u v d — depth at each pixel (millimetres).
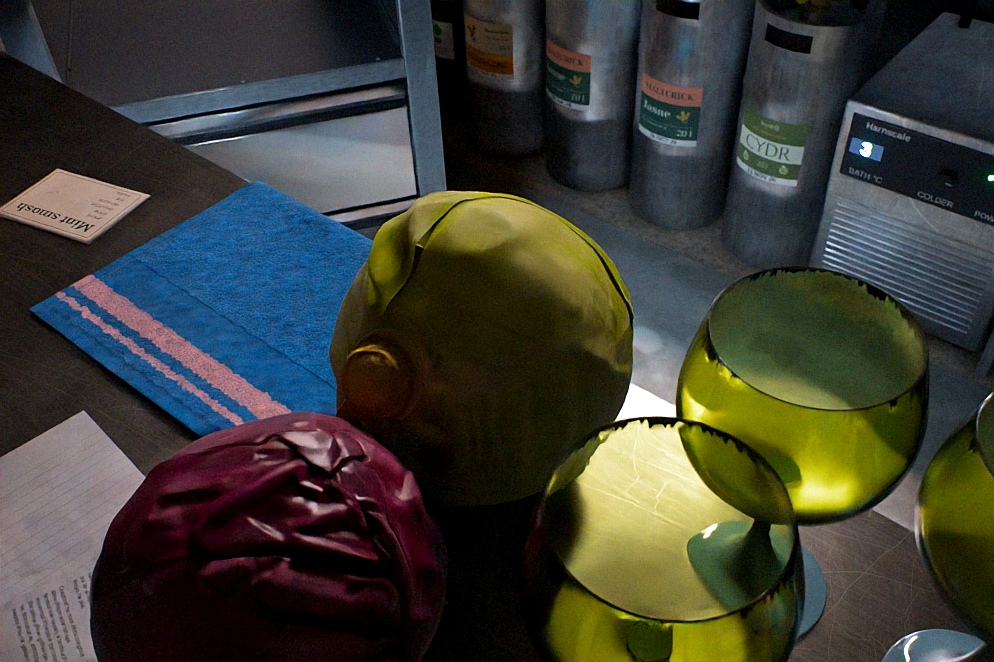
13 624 523
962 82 1788
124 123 916
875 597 518
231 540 377
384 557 399
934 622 506
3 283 743
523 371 461
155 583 376
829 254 1972
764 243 2091
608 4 2051
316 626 379
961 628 503
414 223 486
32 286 739
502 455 476
